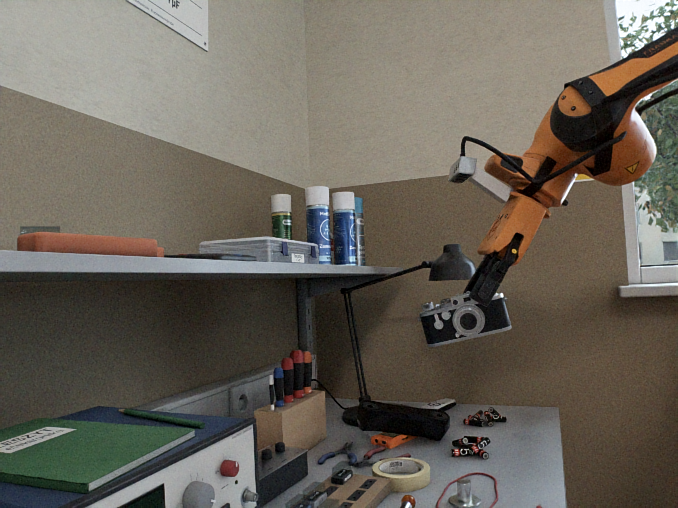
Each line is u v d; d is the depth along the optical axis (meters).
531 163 0.756
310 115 1.758
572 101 0.644
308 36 1.772
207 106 1.227
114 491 0.370
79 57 0.879
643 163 0.688
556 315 1.439
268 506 0.825
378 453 1.067
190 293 1.130
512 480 0.885
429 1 1.611
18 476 0.378
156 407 0.936
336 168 1.714
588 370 1.402
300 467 0.926
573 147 0.672
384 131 1.654
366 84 1.683
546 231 1.458
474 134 1.545
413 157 1.615
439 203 1.578
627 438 1.357
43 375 0.782
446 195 1.571
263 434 1.018
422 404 1.475
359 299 1.667
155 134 1.053
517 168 0.736
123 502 0.380
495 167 0.776
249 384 1.203
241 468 0.531
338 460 1.035
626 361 1.366
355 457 1.023
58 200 0.828
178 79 1.131
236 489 0.520
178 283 1.095
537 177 0.742
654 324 1.343
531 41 1.489
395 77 1.646
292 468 0.902
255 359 1.362
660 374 1.333
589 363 1.402
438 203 1.580
